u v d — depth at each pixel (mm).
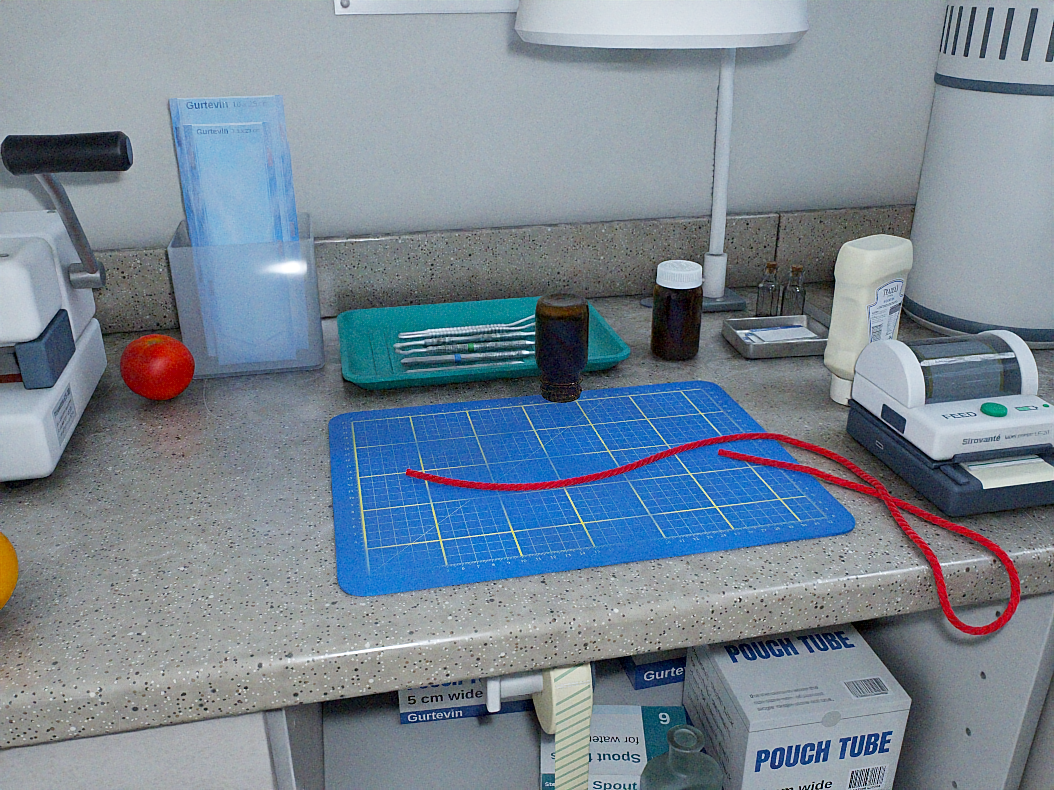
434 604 567
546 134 1037
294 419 807
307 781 727
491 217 1062
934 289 985
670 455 734
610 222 1081
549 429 782
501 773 972
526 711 1054
